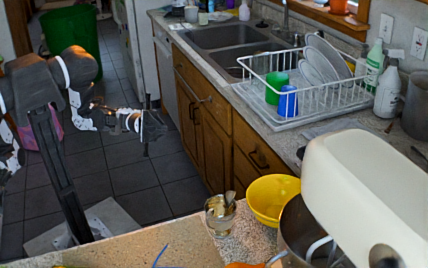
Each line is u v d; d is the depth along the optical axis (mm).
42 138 1006
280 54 1865
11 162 941
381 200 392
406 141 1089
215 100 1593
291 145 1093
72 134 2896
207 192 2277
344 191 435
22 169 2510
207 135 1861
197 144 2097
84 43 3433
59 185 1109
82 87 1048
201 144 2010
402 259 350
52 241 1332
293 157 1043
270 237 798
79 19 3264
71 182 1128
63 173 1093
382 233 377
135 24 2730
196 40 2116
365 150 475
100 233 1363
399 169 437
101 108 1137
